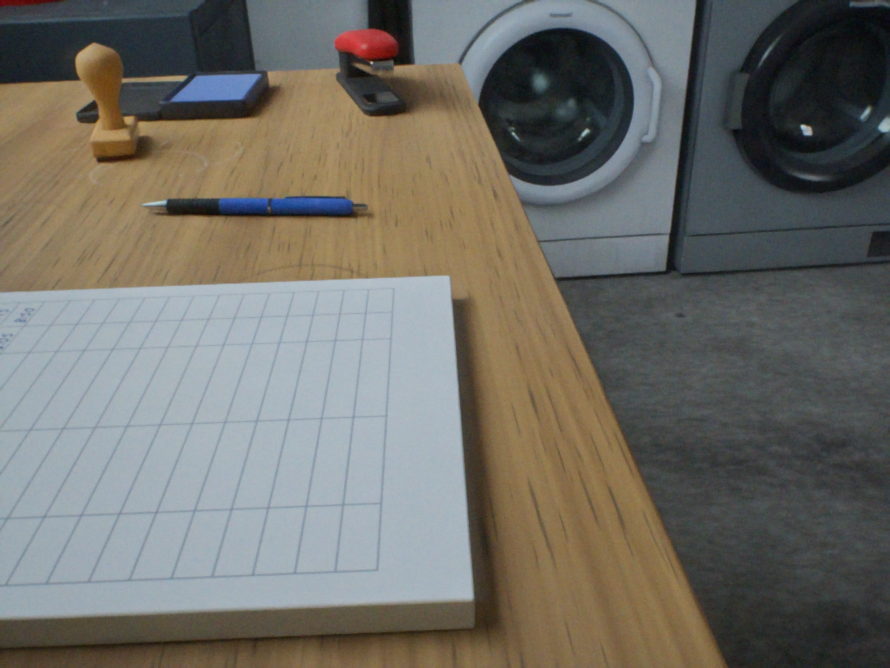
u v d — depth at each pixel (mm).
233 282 424
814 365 1698
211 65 1053
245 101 692
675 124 1877
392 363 329
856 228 2023
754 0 1739
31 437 293
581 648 223
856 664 1077
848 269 2077
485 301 398
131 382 322
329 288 388
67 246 471
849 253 2056
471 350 359
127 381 323
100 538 248
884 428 1509
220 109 693
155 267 443
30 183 568
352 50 699
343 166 580
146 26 953
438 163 580
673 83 1831
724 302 1945
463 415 317
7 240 481
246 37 1341
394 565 235
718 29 1762
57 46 956
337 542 243
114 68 594
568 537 259
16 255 462
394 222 488
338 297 380
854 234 2031
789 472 1411
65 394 316
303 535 246
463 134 639
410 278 395
